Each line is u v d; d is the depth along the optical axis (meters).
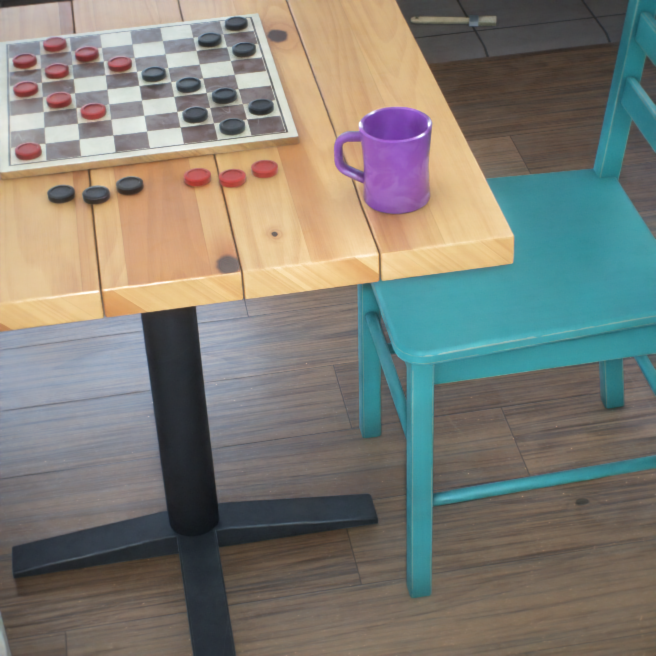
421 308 2.132
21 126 1.964
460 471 2.546
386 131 1.800
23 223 1.801
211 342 2.858
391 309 2.133
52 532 2.470
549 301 2.133
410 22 3.879
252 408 2.699
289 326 2.888
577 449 2.578
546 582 2.338
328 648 2.251
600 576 2.344
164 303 1.709
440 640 2.255
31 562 2.376
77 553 2.377
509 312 2.116
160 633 2.288
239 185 1.847
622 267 2.191
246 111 1.971
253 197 1.826
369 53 2.114
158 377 2.205
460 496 2.241
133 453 2.616
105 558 2.381
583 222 2.289
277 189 1.839
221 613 2.266
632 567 2.356
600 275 2.178
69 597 2.354
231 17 2.177
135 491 2.539
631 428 2.615
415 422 2.136
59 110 1.994
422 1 3.974
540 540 2.411
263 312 2.928
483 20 3.849
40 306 1.684
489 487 2.248
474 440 2.607
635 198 3.197
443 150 1.896
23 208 1.828
